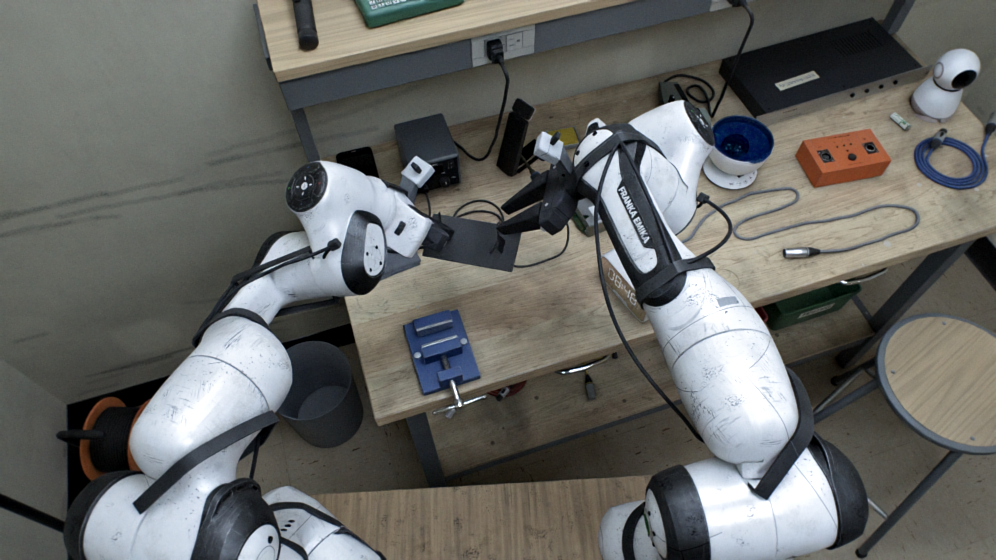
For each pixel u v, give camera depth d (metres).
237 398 0.709
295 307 0.966
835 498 0.669
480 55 1.206
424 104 1.579
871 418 2.166
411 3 1.118
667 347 0.738
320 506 1.021
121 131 1.382
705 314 0.711
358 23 1.135
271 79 1.395
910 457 2.100
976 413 1.531
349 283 0.911
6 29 1.152
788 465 0.660
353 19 1.141
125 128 1.379
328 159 1.578
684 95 1.618
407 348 1.326
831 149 1.512
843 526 0.669
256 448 0.777
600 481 1.389
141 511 0.670
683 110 0.881
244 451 0.779
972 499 2.033
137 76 1.296
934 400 1.548
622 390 1.958
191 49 1.287
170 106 1.371
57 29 1.179
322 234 0.898
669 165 0.865
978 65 1.514
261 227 1.738
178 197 1.570
